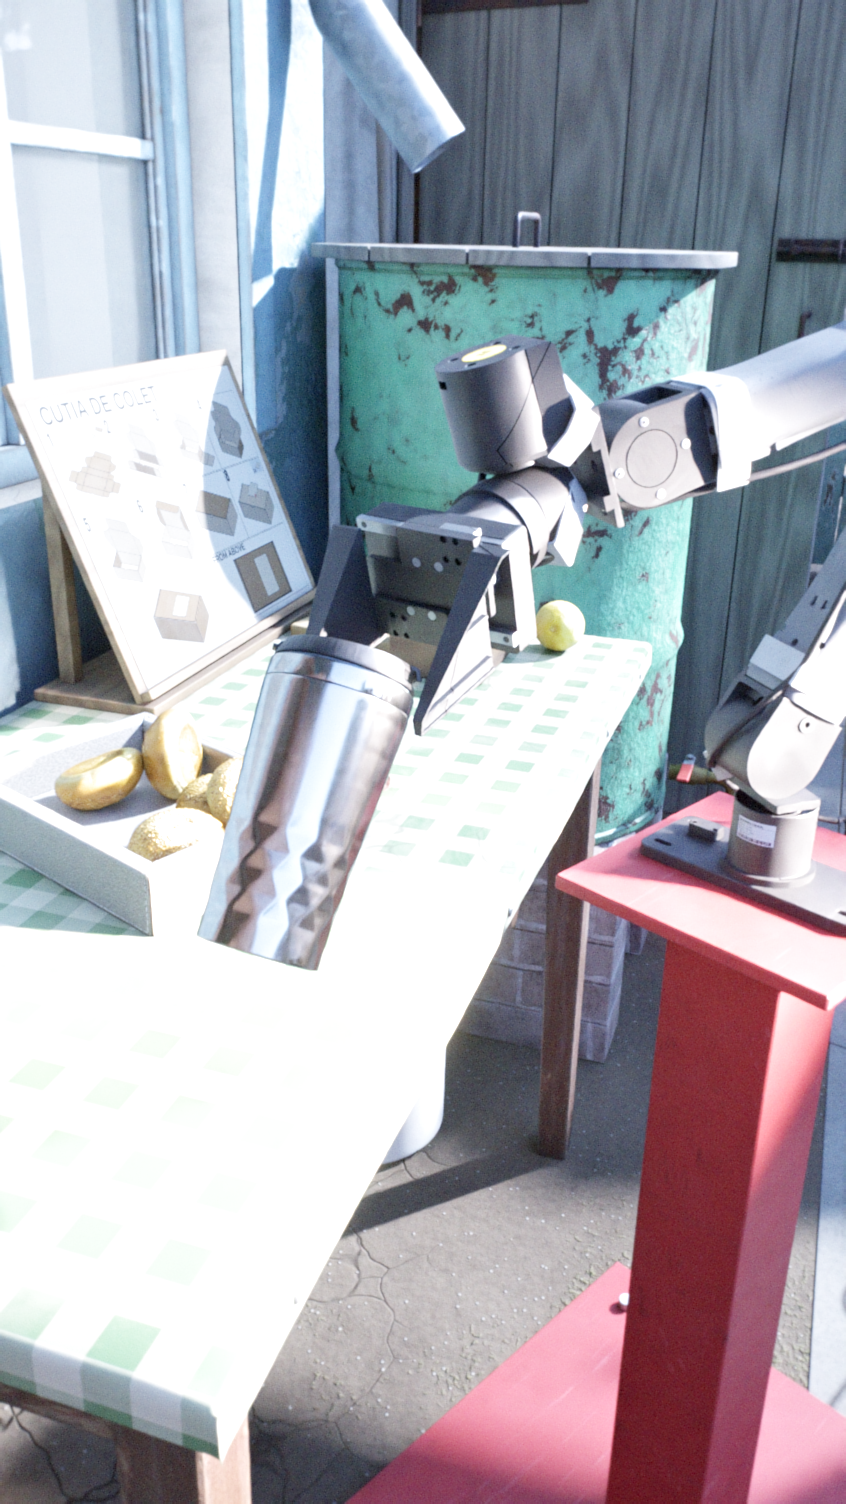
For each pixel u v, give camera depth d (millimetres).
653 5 2259
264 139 1613
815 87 2179
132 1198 638
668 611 1833
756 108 2234
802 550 2457
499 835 1033
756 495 2464
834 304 2280
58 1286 584
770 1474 1302
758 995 913
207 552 1425
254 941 598
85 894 916
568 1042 1678
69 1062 741
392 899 930
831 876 924
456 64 2466
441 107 1676
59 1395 558
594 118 2375
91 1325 564
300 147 1763
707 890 921
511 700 1334
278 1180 652
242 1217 627
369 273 1642
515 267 1533
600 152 2390
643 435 745
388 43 1643
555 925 1613
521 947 1937
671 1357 1085
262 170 1620
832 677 850
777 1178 1006
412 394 1644
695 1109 987
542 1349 1443
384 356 1658
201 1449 537
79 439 1256
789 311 2321
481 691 1359
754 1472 1304
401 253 1565
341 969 840
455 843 1018
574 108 2386
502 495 713
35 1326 563
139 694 1256
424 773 1149
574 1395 1386
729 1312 1020
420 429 1653
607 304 1566
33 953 851
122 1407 546
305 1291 615
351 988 820
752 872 912
